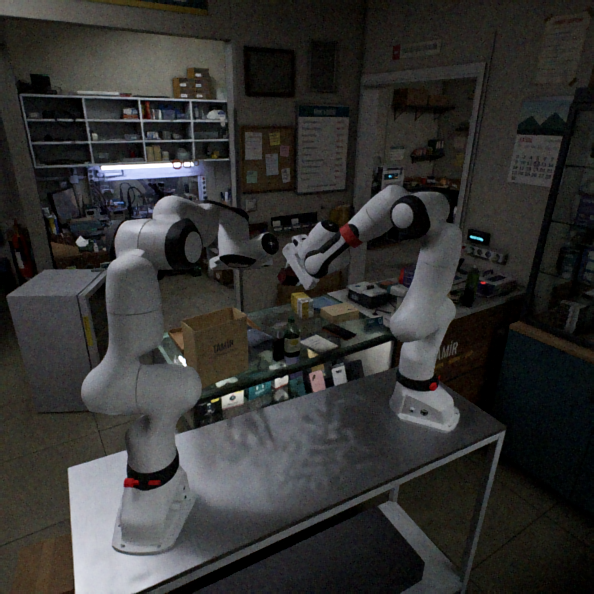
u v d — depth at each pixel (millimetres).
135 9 2382
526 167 2348
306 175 3301
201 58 4957
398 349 1971
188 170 5292
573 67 2068
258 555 1944
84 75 4424
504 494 2276
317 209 3477
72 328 2623
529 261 2441
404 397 1370
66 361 2707
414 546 1756
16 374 3282
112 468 1182
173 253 886
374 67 3151
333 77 3153
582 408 2003
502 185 2490
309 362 1709
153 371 934
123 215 4760
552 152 2220
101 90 4546
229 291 4888
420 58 2798
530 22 2194
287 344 1698
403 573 1548
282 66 2924
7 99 3056
